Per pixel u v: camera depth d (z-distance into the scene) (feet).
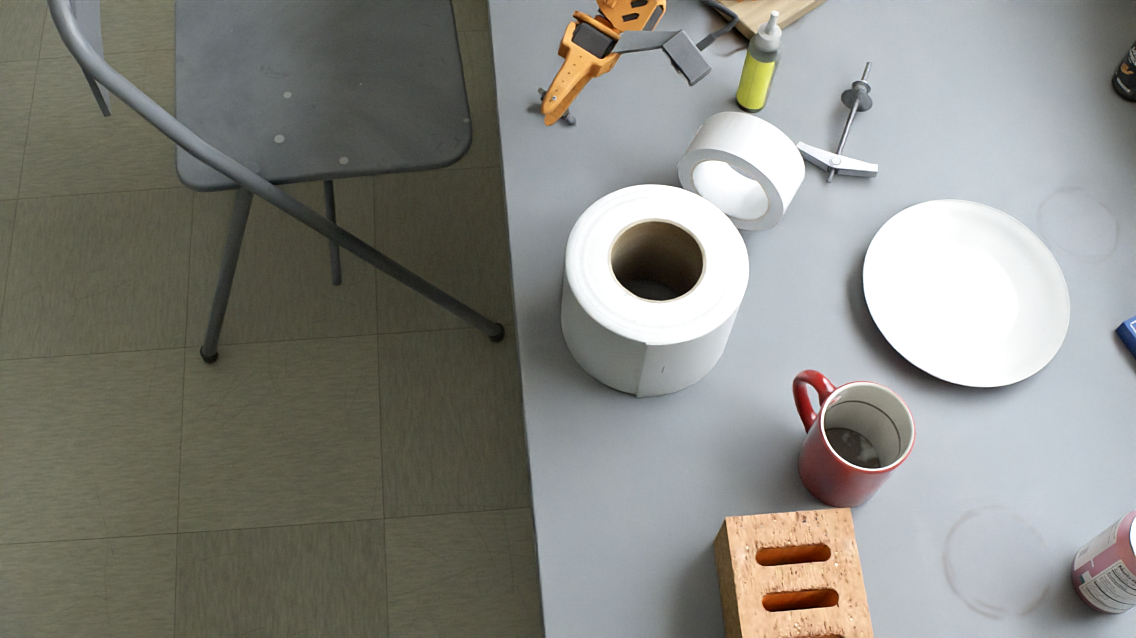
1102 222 3.863
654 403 3.492
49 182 6.587
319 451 5.940
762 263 3.726
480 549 5.752
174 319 6.234
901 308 3.646
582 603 3.212
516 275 3.665
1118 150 4.004
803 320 3.641
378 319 6.292
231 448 5.923
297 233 6.509
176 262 6.391
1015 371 3.536
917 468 3.436
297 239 6.491
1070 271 3.770
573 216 3.772
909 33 4.192
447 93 5.133
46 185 6.577
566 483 3.366
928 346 3.587
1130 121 4.066
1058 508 3.397
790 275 3.711
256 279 6.367
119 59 7.004
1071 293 3.732
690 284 3.515
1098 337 3.664
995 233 3.776
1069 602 3.270
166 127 4.364
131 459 5.868
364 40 5.247
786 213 3.816
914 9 4.246
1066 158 3.976
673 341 3.200
